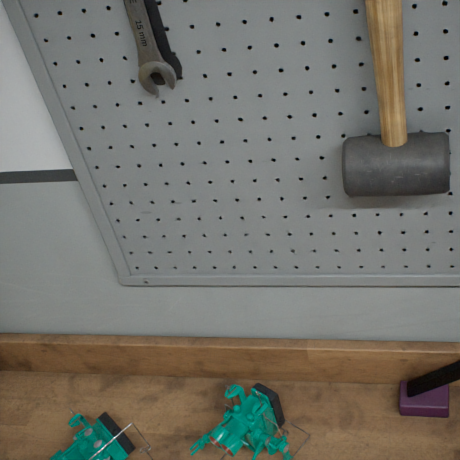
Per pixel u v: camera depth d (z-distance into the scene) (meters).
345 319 0.995
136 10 0.710
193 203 0.884
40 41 0.772
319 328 1.016
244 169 0.835
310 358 1.027
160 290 1.024
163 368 1.106
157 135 0.826
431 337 0.988
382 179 0.723
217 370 1.085
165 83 0.778
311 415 1.025
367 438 0.984
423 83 0.724
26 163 0.912
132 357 1.102
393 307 0.963
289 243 0.899
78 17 0.745
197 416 1.060
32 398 1.141
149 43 0.730
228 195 0.865
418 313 0.962
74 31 0.757
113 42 0.757
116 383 1.129
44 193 0.941
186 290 1.014
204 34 0.732
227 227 0.900
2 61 0.818
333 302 0.977
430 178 0.712
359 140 0.736
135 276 0.985
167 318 1.062
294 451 0.992
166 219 0.909
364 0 0.679
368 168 0.723
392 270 0.897
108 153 0.856
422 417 0.990
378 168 0.720
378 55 0.662
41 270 1.042
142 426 1.066
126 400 1.104
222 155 0.828
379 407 1.013
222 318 1.040
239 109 0.783
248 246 0.914
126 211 0.913
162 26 0.734
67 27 0.755
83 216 0.955
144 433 1.057
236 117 0.791
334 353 1.011
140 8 0.708
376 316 0.980
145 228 0.926
